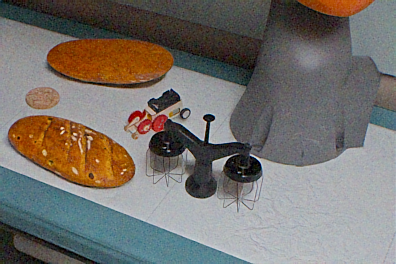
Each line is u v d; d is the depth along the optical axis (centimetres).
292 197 114.9
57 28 157.6
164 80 141.1
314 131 117.1
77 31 156.5
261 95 117.7
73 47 140.1
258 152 122.0
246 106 122.3
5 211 115.6
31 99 134.5
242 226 110.0
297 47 109.8
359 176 118.9
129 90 138.5
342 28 110.6
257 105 119.2
